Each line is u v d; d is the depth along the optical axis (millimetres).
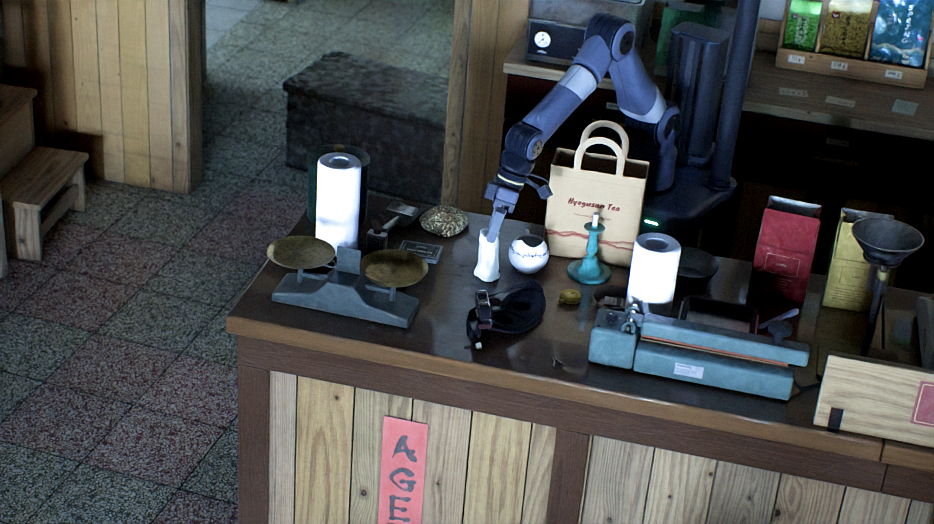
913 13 4600
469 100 5160
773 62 4735
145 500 4052
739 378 3063
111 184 5645
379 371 3194
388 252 3261
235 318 3201
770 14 4783
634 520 3238
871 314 3064
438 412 3232
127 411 4399
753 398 3068
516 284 3342
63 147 5651
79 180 5384
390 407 3259
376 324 3214
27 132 5290
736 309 3279
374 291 3254
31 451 4203
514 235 3609
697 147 3900
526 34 4535
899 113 4443
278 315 3218
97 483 4100
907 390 2915
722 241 4675
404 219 3596
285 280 3301
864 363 2911
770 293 3433
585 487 3233
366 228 3587
